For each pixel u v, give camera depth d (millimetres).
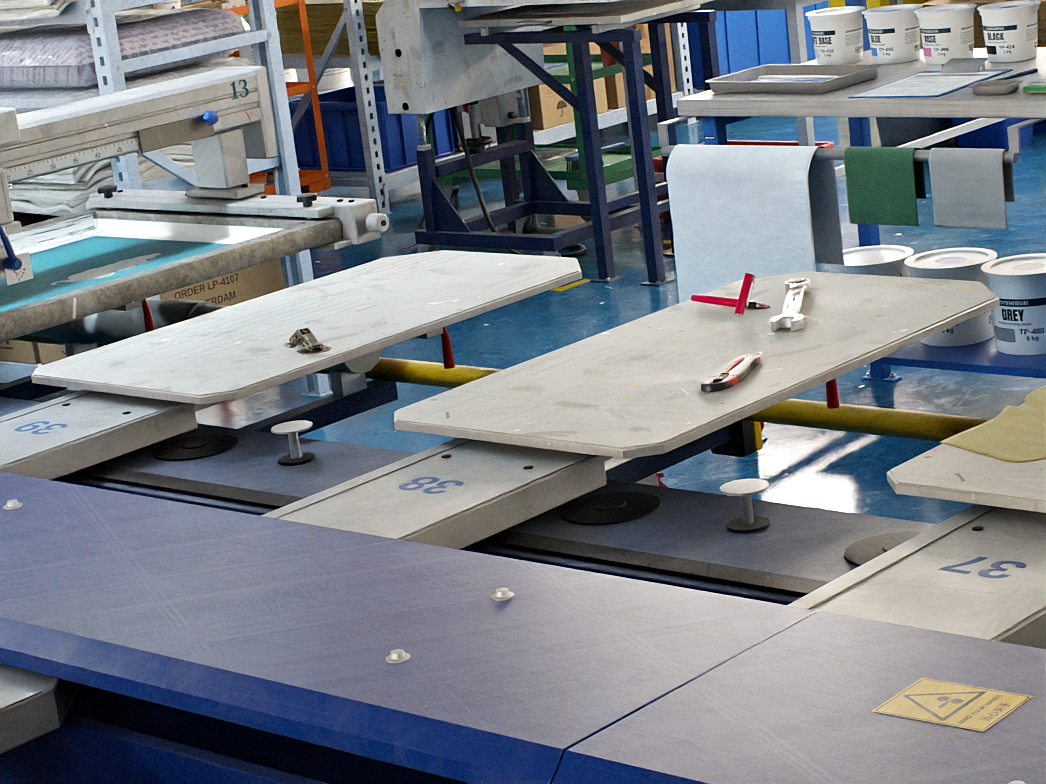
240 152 4764
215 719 2542
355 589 2535
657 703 2138
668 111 8264
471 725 2140
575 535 2969
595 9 8004
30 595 2647
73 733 2531
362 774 2404
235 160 4756
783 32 11535
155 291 4250
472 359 7279
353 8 9612
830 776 1948
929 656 2168
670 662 2229
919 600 2447
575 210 8721
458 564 2574
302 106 9937
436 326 3814
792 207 5569
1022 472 2716
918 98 5449
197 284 6811
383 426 6656
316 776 2453
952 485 2700
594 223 8081
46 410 3667
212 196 4774
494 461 3112
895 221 5427
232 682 2336
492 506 2950
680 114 5888
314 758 2448
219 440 3586
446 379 4454
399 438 6517
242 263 4388
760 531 2900
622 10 7881
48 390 4989
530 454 3124
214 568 2661
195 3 9776
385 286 4111
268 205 4641
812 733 2035
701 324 3576
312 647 2382
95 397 3710
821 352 3335
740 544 2862
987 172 5238
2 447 3483
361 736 2205
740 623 2304
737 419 3104
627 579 2464
